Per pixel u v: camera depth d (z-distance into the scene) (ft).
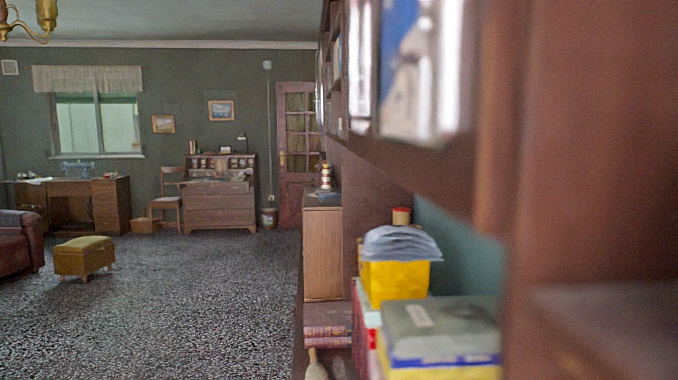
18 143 19.277
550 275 0.827
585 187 0.806
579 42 0.763
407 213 5.113
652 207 0.823
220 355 9.078
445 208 1.073
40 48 18.761
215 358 8.963
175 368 8.602
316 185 19.507
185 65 19.376
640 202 0.820
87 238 13.966
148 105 19.502
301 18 15.126
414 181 1.384
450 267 4.016
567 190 0.803
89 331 10.159
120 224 18.719
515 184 0.829
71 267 13.078
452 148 1.013
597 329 0.665
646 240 0.833
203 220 18.961
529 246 0.814
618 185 0.811
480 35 0.838
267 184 20.505
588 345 0.634
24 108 19.076
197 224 18.965
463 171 0.943
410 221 5.370
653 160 0.809
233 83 19.671
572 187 0.803
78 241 13.611
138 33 17.492
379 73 2.000
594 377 0.622
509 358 0.867
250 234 19.005
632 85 0.783
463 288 3.683
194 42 19.080
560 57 0.764
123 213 19.040
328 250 5.712
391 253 2.879
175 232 19.419
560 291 0.815
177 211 18.648
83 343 9.603
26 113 19.115
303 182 19.488
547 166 0.793
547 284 0.829
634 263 0.838
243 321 10.636
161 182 19.701
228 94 19.726
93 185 18.231
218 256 15.868
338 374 4.293
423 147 1.176
